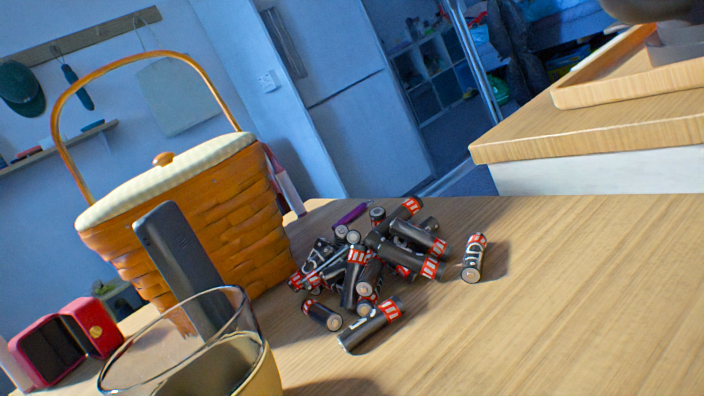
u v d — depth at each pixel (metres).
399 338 0.300
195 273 0.376
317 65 2.367
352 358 0.304
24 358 0.483
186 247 0.379
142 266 0.419
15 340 0.484
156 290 0.431
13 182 2.182
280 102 2.397
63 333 0.522
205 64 2.658
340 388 0.281
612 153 0.368
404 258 0.341
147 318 0.572
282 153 2.697
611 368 0.207
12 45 2.186
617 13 0.348
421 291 0.341
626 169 0.365
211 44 2.678
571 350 0.227
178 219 0.384
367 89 2.524
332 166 2.347
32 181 2.222
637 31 0.518
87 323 0.491
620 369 0.205
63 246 2.285
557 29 3.458
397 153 2.624
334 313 0.339
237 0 2.200
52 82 2.269
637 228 0.292
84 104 2.281
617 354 0.213
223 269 0.448
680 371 0.191
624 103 0.385
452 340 0.275
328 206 0.666
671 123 0.319
